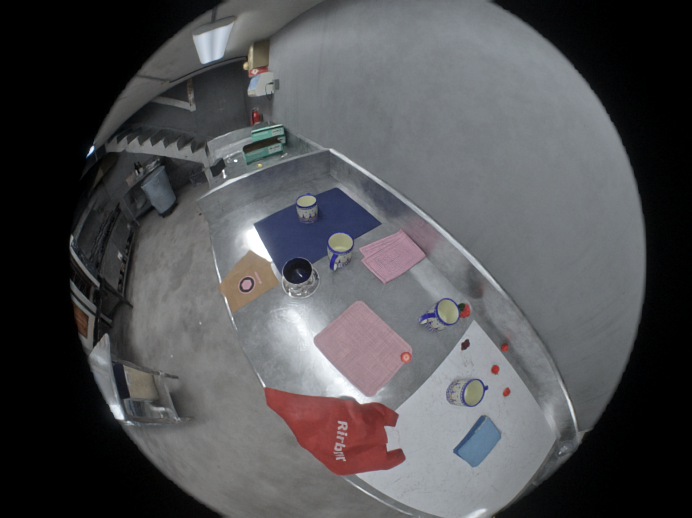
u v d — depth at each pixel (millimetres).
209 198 622
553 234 282
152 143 981
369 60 409
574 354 228
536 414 293
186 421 565
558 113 108
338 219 802
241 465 504
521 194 330
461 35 137
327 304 576
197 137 1998
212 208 667
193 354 999
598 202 113
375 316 568
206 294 1355
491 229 463
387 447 321
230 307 511
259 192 810
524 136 238
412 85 389
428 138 482
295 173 877
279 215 780
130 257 1268
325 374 448
